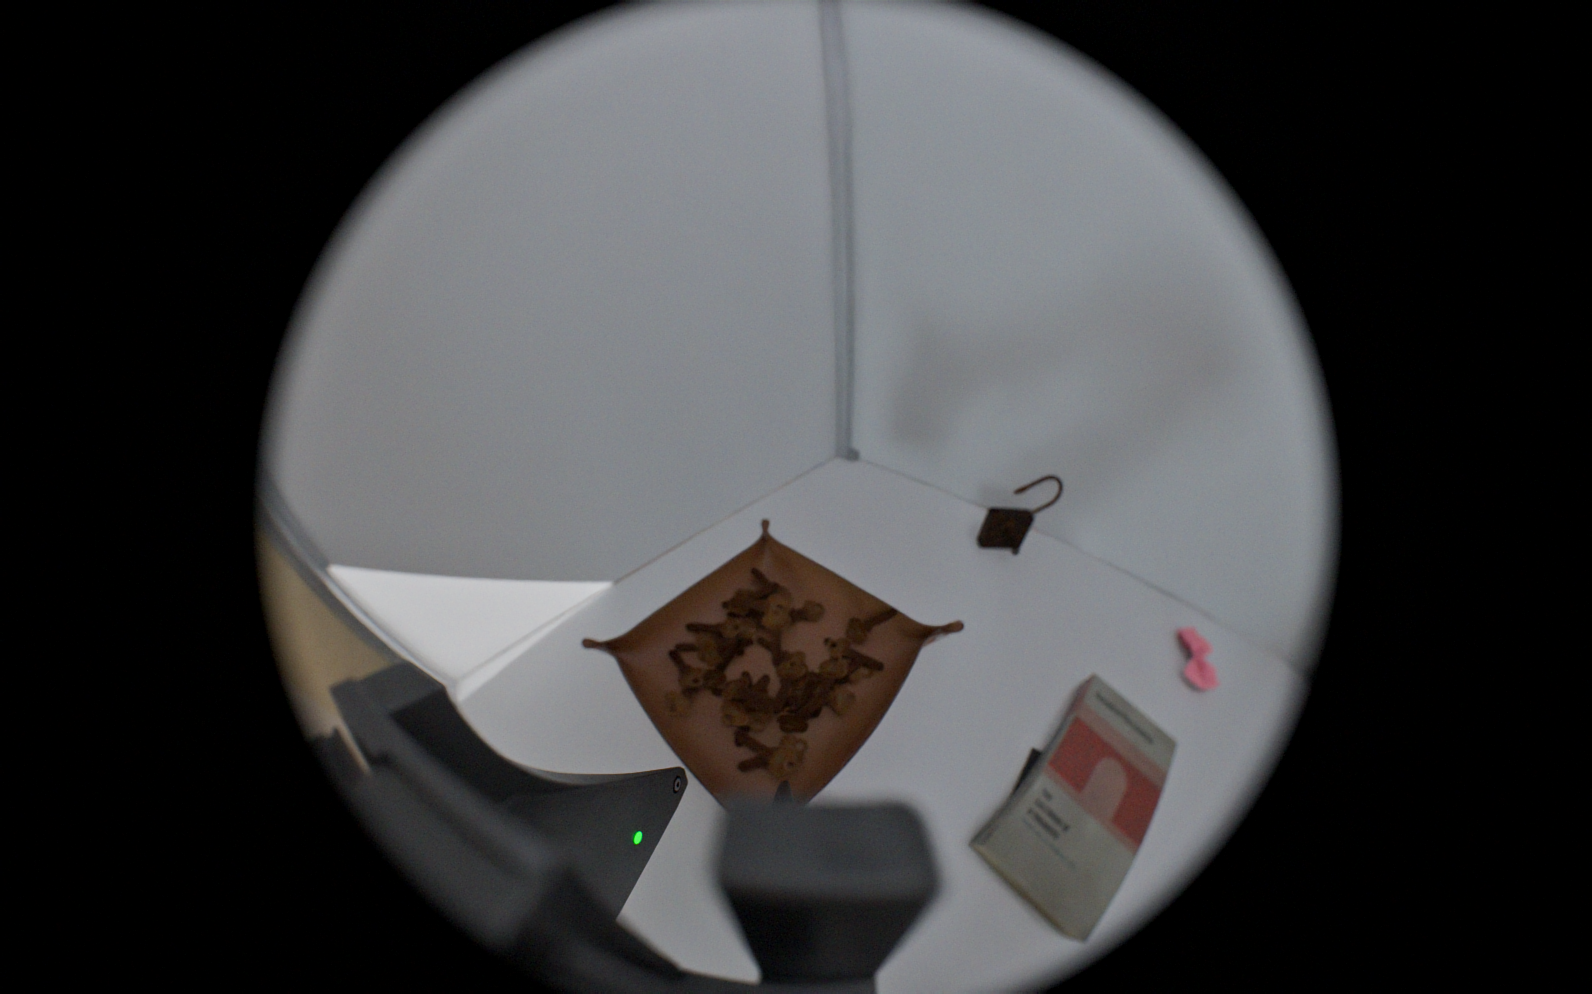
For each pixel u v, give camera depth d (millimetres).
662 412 290
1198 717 108
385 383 93
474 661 204
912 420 430
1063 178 133
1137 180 83
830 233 325
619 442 269
